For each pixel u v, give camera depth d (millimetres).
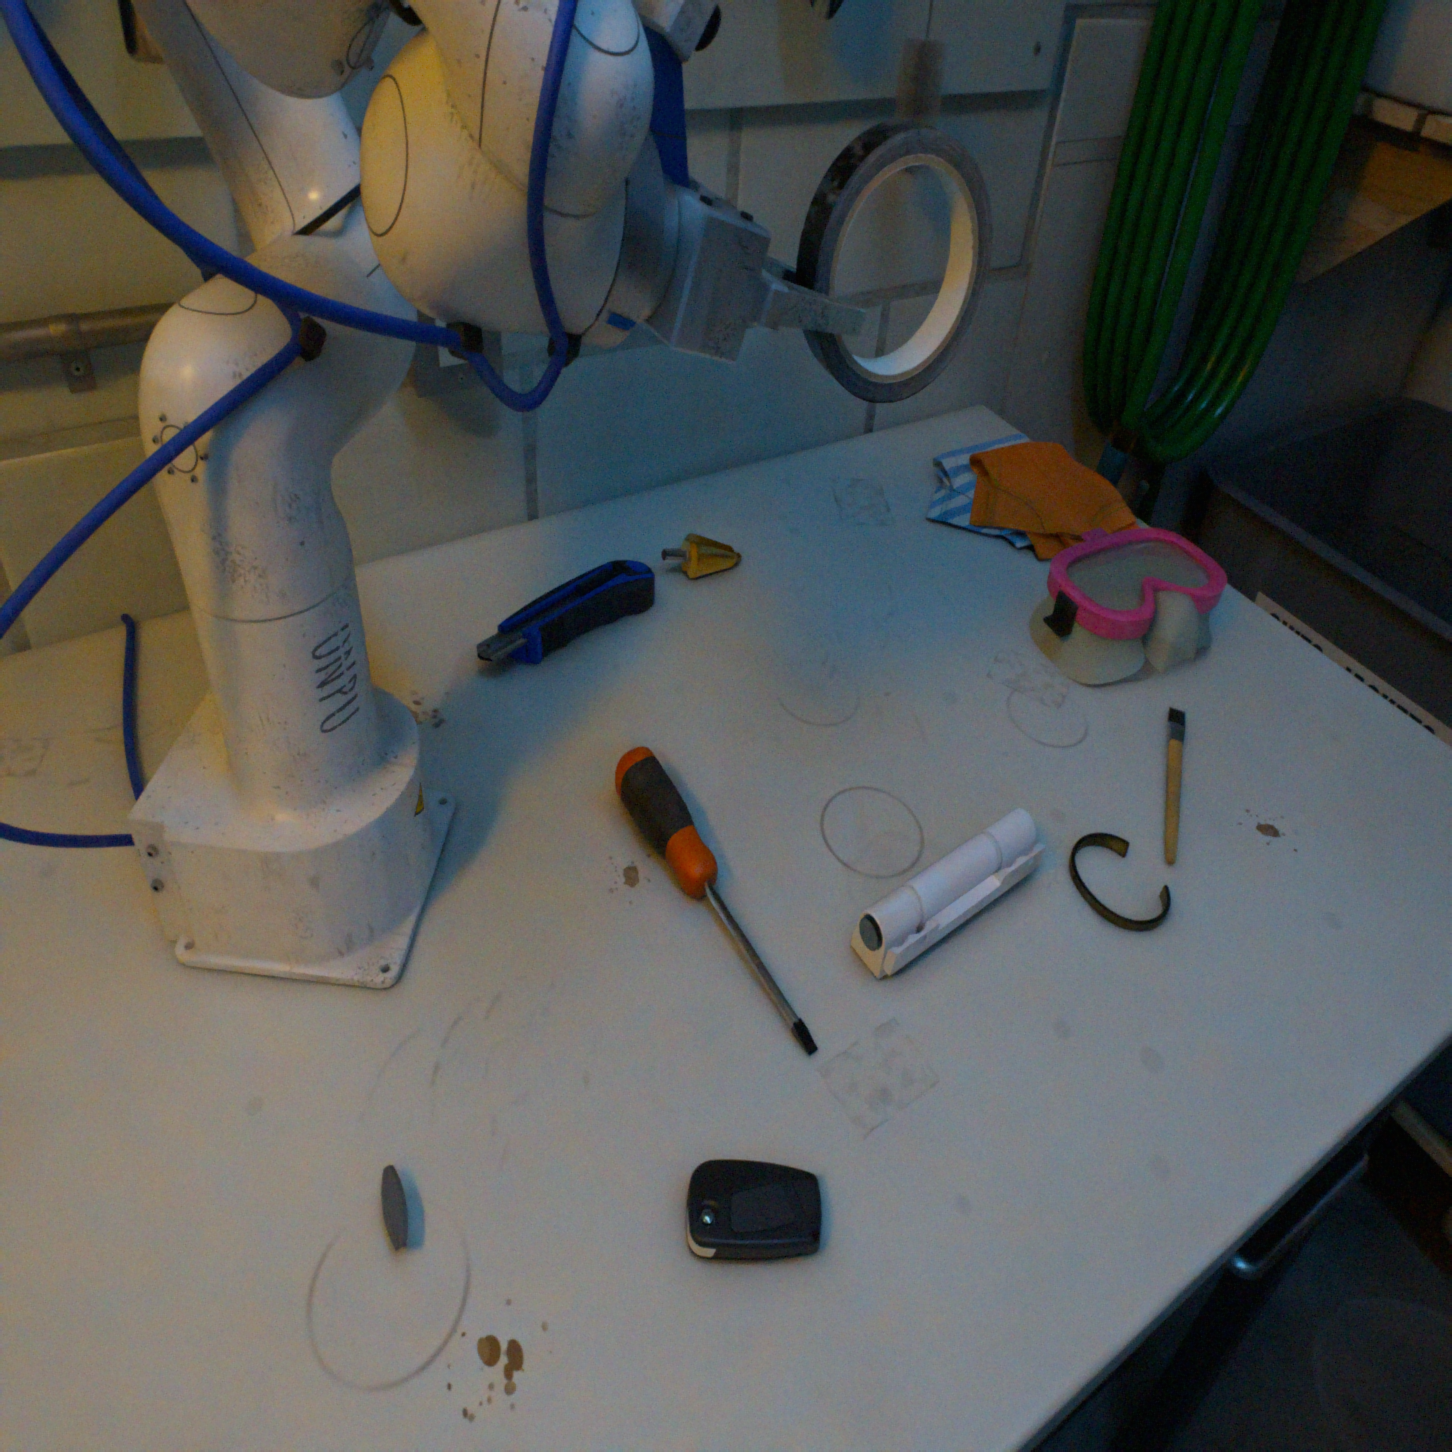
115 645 726
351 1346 426
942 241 1017
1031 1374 443
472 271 354
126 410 684
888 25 851
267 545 444
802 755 711
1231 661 840
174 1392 409
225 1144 481
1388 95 1191
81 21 567
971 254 527
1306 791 733
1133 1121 534
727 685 757
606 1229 470
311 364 441
